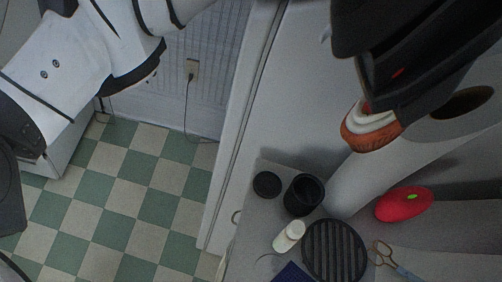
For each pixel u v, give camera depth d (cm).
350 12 27.5
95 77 34.9
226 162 91.2
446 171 70.7
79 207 178.4
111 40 33.9
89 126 194.9
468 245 67.6
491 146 66.6
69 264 168.7
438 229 68.9
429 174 71.4
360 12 27.3
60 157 173.2
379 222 70.2
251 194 73.8
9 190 29.6
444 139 48.9
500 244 67.4
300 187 71.7
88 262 168.5
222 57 135.5
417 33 29.0
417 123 50.1
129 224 173.7
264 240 70.3
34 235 174.9
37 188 183.7
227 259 72.8
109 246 170.5
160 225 172.5
